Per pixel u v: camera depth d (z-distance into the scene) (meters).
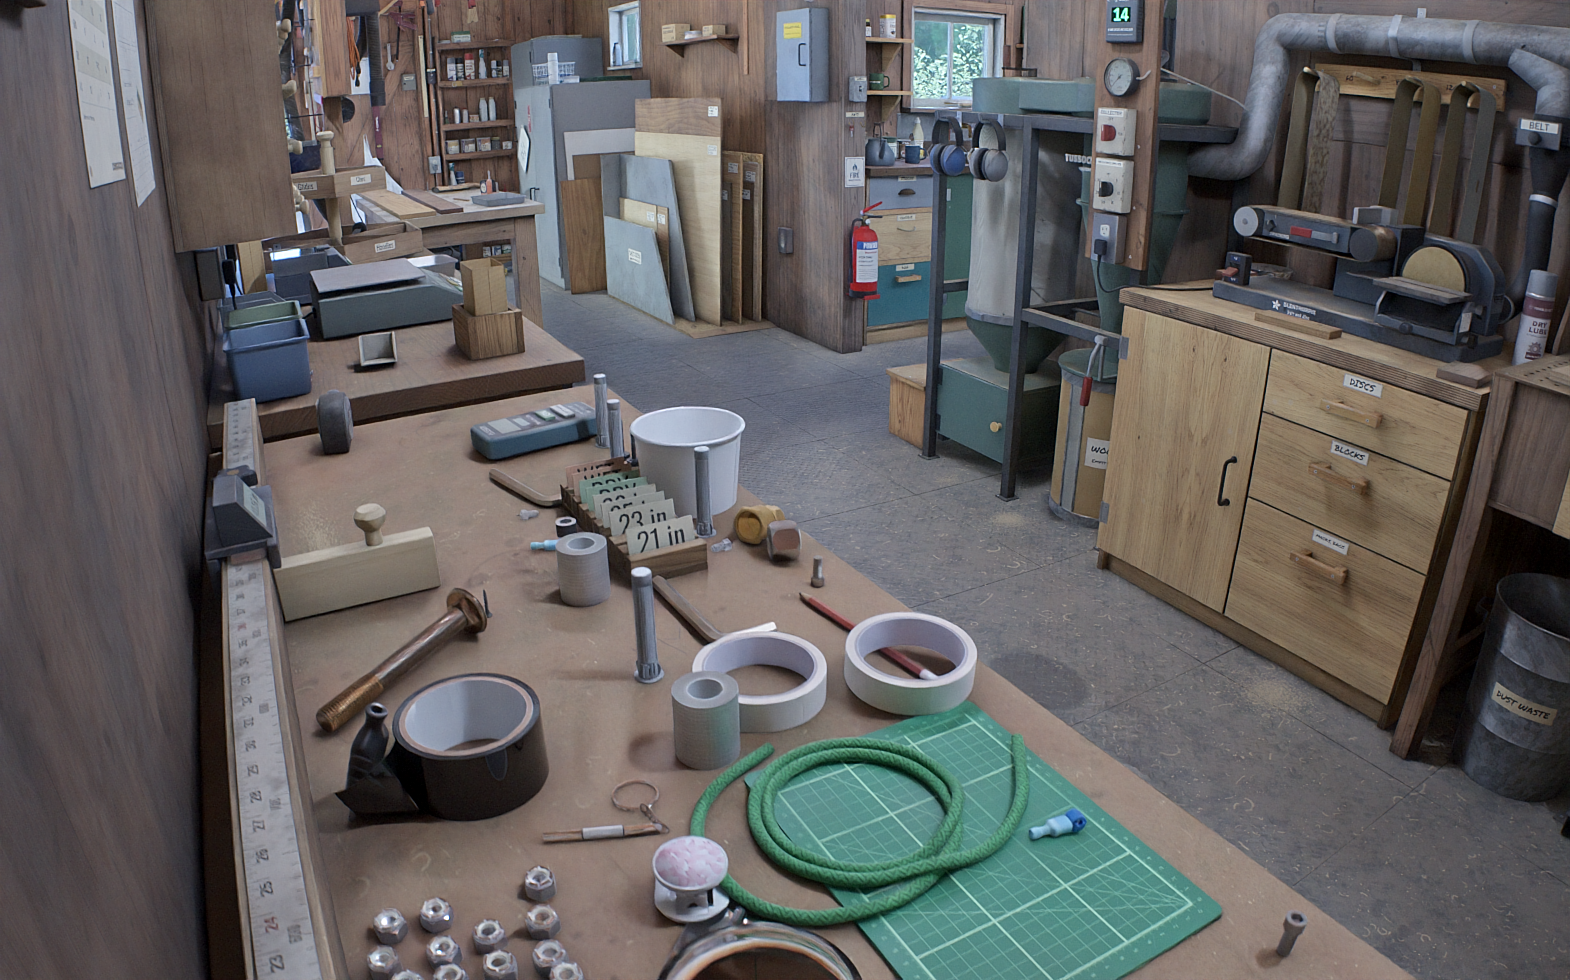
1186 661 2.286
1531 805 1.698
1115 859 0.526
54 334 0.432
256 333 1.368
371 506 0.797
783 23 4.489
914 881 0.510
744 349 4.974
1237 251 2.674
